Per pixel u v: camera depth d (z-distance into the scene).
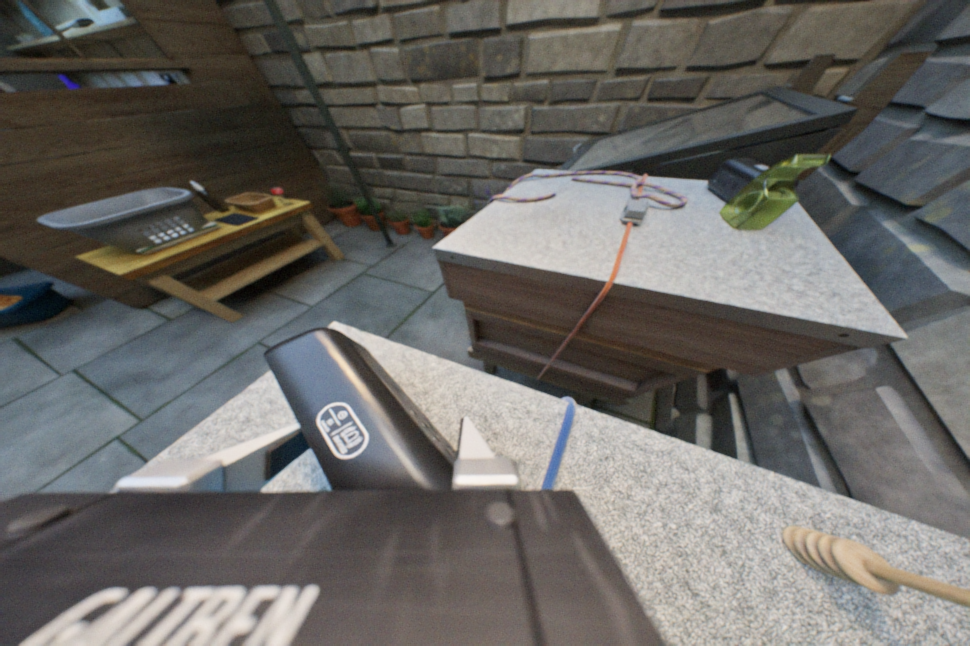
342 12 1.108
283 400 0.193
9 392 1.099
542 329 0.478
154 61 1.165
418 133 1.464
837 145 0.523
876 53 0.733
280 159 1.736
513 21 0.936
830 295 0.253
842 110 0.443
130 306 1.424
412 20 1.041
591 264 0.308
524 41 0.981
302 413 0.105
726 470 0.149
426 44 1.099
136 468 0.858
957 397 0.313
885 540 0.125
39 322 1.429
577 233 0.367
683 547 0.126
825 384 0.464
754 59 0.814
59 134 1.043
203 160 1.425
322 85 1.429
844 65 0.769
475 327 0.613
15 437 0.952
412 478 0.088
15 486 0.833
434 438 0.113
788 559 0.122
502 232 0.378
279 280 1.636
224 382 1.092
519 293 0.373
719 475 0.147
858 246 0.517
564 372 0.631
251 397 0.196
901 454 0.333
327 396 0.109
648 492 0.143
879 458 0.349
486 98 1.182
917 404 0.349
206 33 1.250
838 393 0.428
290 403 0.109
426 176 1.691
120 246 0.980
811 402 0.452
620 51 0.911
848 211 0.575
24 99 0.957
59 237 1.143
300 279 1.635
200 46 1.251
